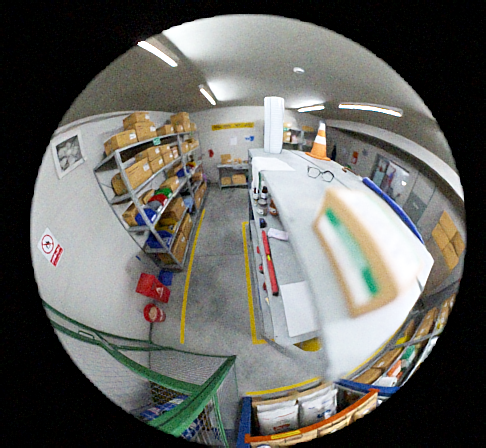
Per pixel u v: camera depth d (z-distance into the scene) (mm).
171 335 1107
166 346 966
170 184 1573
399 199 1703
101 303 494
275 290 585
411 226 245
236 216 2826
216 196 3512
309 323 477
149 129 826
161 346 879
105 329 381
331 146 3262
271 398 506
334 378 58
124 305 821
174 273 1823
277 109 616
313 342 479
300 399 370
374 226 120
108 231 805
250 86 1012
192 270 1884
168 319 1271
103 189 668
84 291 327
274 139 805
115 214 896
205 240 2341
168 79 391
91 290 422
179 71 329
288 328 475
